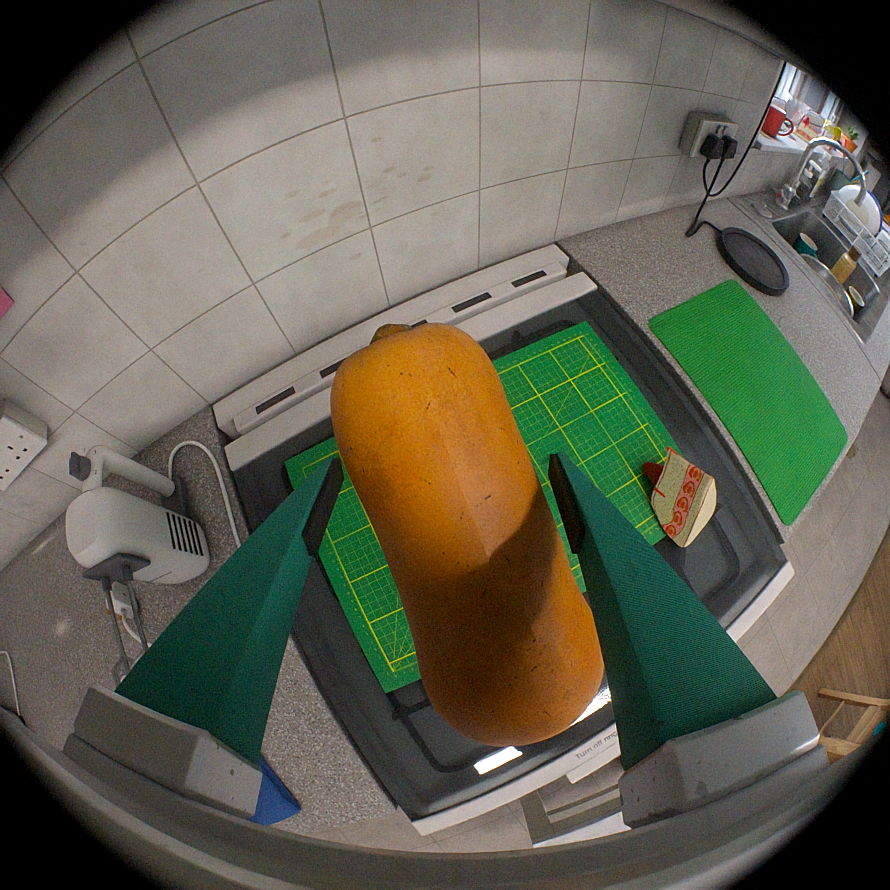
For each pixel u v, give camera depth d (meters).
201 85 0.177
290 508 0.091
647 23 0.234
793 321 0.531
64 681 0.355
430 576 0.094
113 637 0.393
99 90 0.118
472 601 0.091
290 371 0.525
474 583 0.091
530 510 0.098
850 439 0.439
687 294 0.551
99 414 0.392
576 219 0.568
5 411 0.253
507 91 0.314
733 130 0.420
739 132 0.467
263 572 0.072
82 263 0.237
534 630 0.092
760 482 0.430
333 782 0.332
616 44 0.269
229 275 0.369
